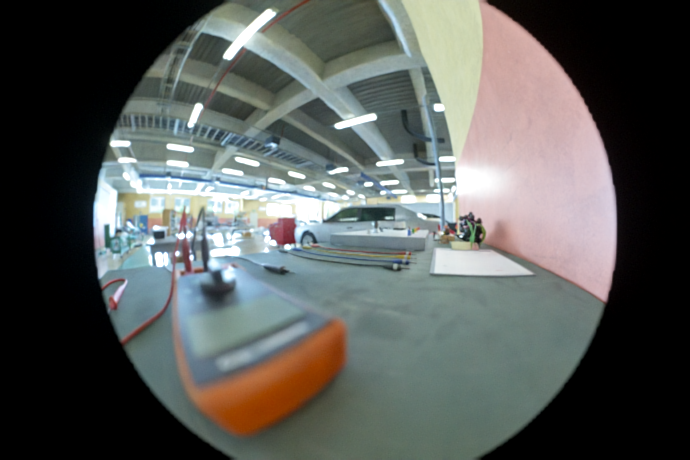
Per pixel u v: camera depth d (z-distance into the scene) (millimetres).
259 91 2817
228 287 86
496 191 487
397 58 1632
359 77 2220
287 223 5344
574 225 81
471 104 532
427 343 93
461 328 101
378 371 71
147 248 2245
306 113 4568
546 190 169
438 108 2764
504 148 347
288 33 1249
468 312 123
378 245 576
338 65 2271
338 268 312
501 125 316
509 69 115
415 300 169
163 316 55
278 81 2769
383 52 1798
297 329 62
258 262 320
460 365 62
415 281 232
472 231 518
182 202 9003
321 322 70
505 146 336
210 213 7352
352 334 112
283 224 5080
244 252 4103
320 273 276
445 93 1050
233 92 2149
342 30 1419
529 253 250
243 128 4143
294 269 292
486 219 634
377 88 3412
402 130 5791
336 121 5236
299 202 22178
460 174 1231
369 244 592
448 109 1161
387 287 214
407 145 7080
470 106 558
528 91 102
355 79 2282
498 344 65
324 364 57
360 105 4241
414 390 52
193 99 1928
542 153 153
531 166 215
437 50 622
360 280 245
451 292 177
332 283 230
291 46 1482
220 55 1048
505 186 397
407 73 2695
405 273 275
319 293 192
